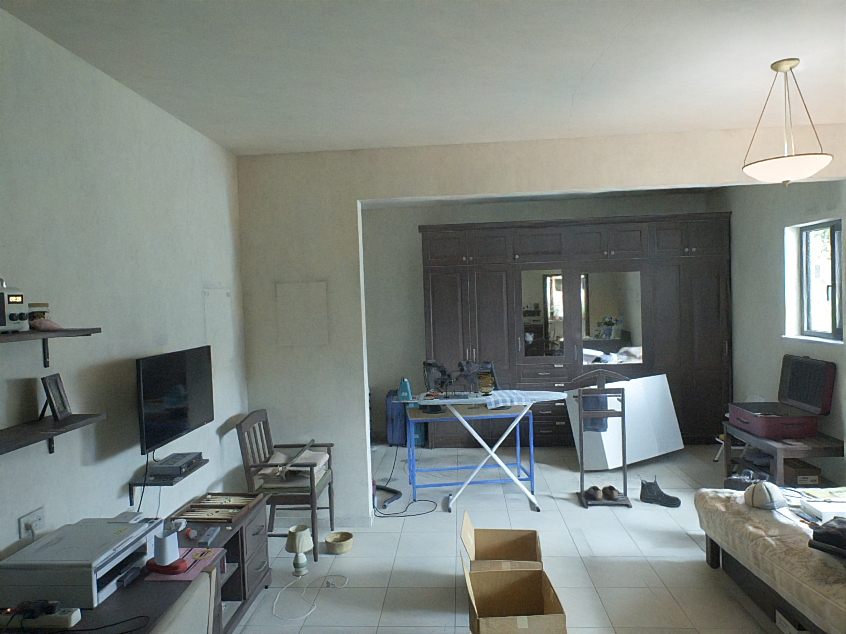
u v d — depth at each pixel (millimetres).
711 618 2993
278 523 4389
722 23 2435
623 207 6860
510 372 6384
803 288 5133
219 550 2257
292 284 4326
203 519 3088
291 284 4327
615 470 5506
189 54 2551
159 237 3170
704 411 6295
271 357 4357
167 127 3299
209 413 3229
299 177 4294
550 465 5737
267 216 4321
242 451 3822
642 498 4651
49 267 2312
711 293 6245
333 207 4284
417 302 7072
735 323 6158
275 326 4347
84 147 2555
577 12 2293
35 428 2035
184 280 3441
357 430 4331
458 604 3213
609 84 3106
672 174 4105
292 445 4290
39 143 2280
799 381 4950
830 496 3269
